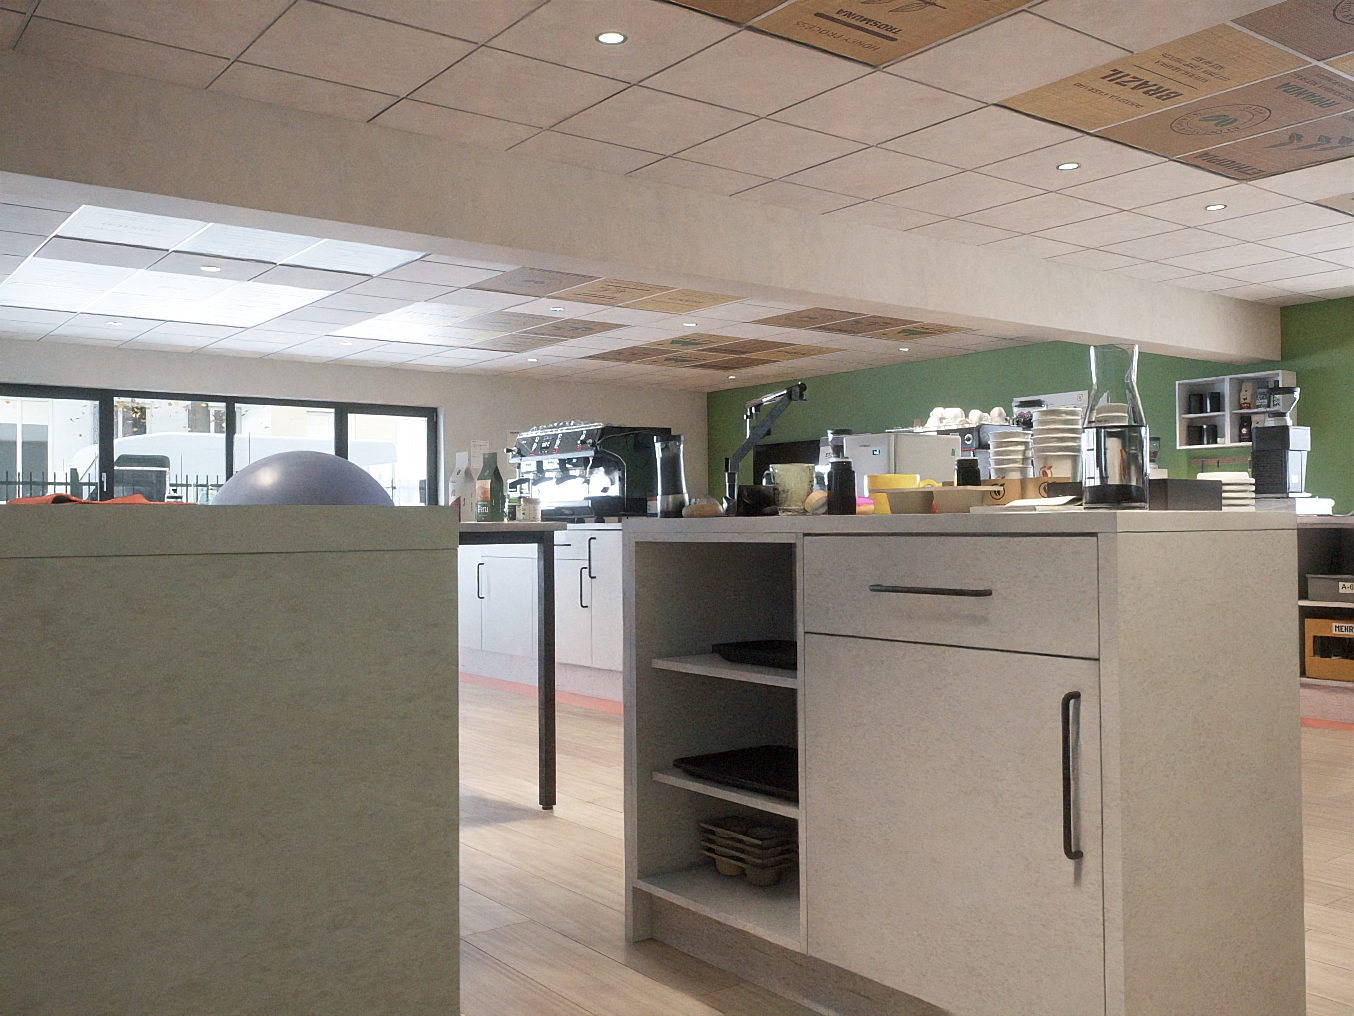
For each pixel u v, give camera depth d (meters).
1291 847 1.953
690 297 8.740
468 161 5.180
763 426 5.668
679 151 5.321
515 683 6.921
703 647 2.707
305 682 0.790
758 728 2.799
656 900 2.618
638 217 5.709
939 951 1.931
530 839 3.466
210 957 0.752
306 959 0.788
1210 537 1.826
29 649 0.695
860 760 2.069
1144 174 5.720
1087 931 1.718
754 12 3.897
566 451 6.933
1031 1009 1.793
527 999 2.295
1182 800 1.767
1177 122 5.014
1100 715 1.704
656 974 2.416
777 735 2.834
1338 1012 2.211
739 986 2.350
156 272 7.754
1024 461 2.303
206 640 0.754
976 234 6.871
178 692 0.743
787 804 2.295
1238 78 4.525
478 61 4.259
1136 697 1.703
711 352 11.528
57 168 4.227
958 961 1.901
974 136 5.131
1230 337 8.876
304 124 4.754
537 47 4.137
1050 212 6.401
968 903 1.885
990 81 4.497
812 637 2.163
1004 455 2.305
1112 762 1.687
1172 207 6.324
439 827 0.845
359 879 0.810
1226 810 1.838
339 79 4.422
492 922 2.743
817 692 2.152
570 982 2.378
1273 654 1.931
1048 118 4.946
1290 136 5.215
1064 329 7.685
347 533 0.809
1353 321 8.897
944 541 1.924
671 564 2.658
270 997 0.774
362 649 0.814
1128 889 1.682
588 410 13.843
